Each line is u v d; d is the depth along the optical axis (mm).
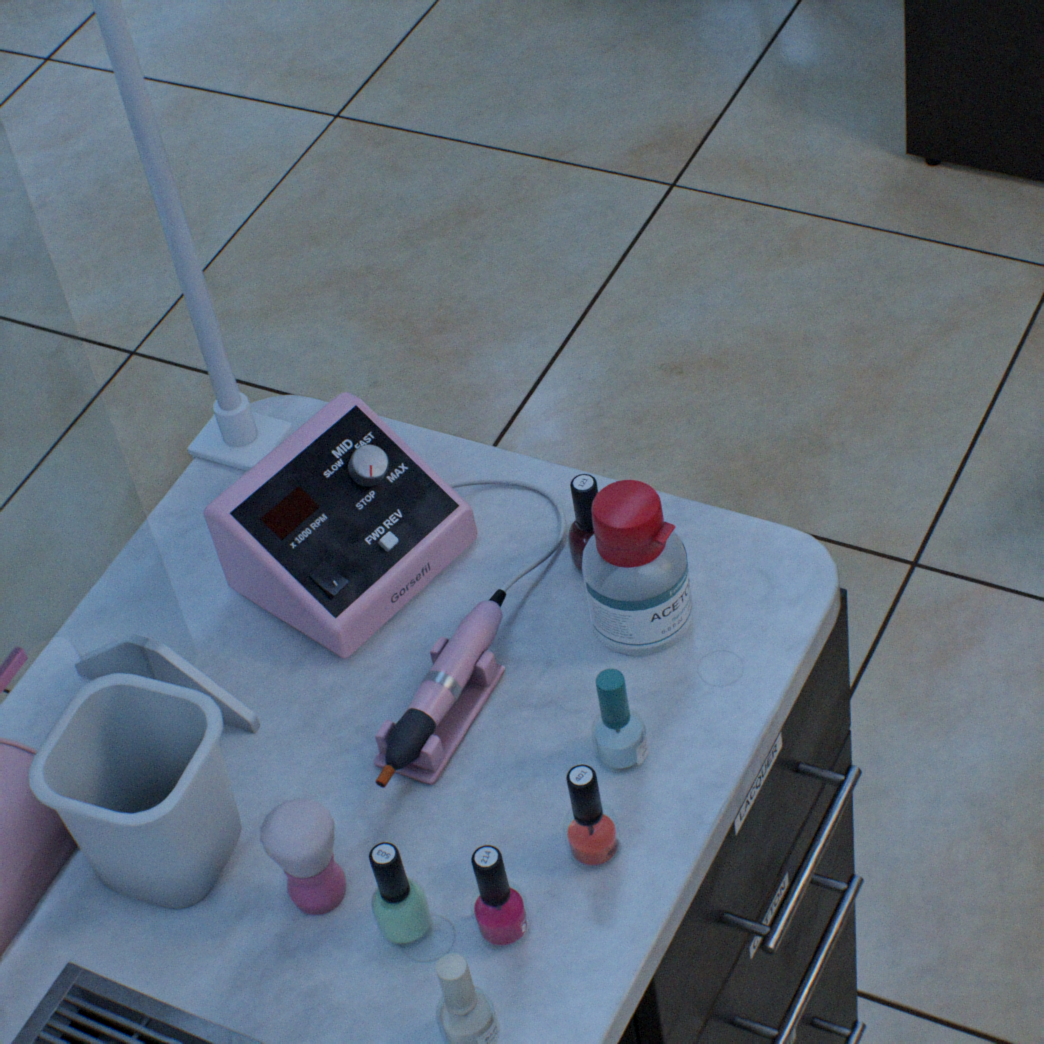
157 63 3295
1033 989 2031
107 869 1283
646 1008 1313
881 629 2358
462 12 3283
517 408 2668
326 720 1386
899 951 2079
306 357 2781
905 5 2720
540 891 1277
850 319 2702
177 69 3276
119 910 1304
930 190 2856
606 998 1222
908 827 2176
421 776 1339
